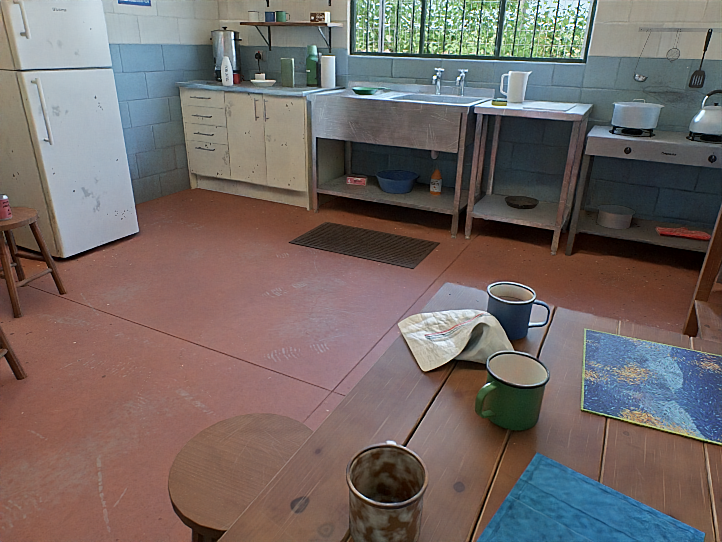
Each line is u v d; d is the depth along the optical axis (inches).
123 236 133.43
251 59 180.22
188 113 171.81
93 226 125.08
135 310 101.36
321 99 145.53
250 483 40.11
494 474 26.59
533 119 144.77
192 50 172.69
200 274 117.41
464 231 148.14
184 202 168.32
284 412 74.57
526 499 24.43
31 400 75.82
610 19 128.46
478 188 156.33
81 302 103.91
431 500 24.46
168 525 56.91
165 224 148.19
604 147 120.07
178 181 178.68
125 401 76.06
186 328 95.50
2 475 62.85
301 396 78.00
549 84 139.83
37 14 104.24
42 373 81.90
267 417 47.15
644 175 136.91
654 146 115.40
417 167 165.71
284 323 97.95
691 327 95.38
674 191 135.01
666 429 29.23
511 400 28.25
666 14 123.05
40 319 97.38
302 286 112.82
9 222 94.24
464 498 24.61
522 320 37.31
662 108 129.91
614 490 25.05
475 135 131.26
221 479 40.41
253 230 145.13
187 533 56.05
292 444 44.07
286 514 23.60
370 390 32.12
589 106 131.55
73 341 90.64
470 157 156.68
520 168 151.01
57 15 107.74
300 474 25.79
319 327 96.86
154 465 64.83
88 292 108.02
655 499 24.81
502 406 28.67
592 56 133.08
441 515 23.70
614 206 134.74
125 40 150.05
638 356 36.09
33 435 69.22
